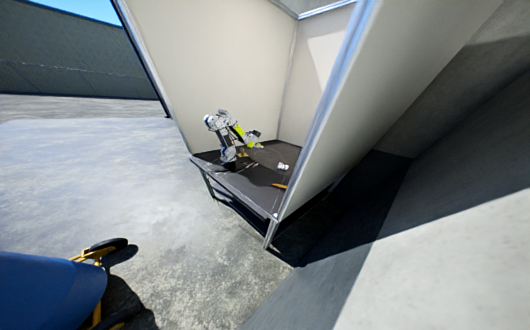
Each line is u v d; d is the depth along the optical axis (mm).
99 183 1565
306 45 925
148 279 815
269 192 686
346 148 416
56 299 505
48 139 2593
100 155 2178
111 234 1043
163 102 4899
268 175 837
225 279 845
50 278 511
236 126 691
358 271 260
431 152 633
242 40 769
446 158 409
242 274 876
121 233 1056
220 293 784
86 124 3727
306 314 277
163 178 1751
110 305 707
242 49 798
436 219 213
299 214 1120
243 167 887
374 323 149
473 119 543
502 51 534
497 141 265
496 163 213
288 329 283
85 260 877
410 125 817
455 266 133
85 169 1795
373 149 1018
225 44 733
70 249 928
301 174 297
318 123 210
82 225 1090
